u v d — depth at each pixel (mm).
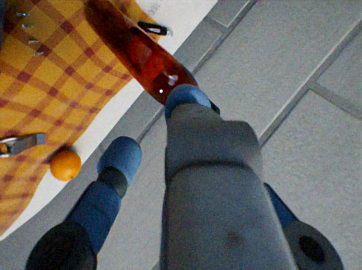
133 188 422
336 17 372
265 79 386
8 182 295
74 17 227
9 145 255
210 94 422
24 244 486
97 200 84
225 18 468
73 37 239
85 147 373
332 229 284
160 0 297
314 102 341
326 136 320
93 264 78
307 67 364
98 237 78
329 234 283
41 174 332
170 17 332
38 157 305
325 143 317
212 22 480
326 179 303
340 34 360
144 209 398
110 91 333
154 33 321
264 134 358
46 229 475
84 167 489
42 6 200
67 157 314
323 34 371
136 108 486
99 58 281
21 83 229
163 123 442
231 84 411
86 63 270
